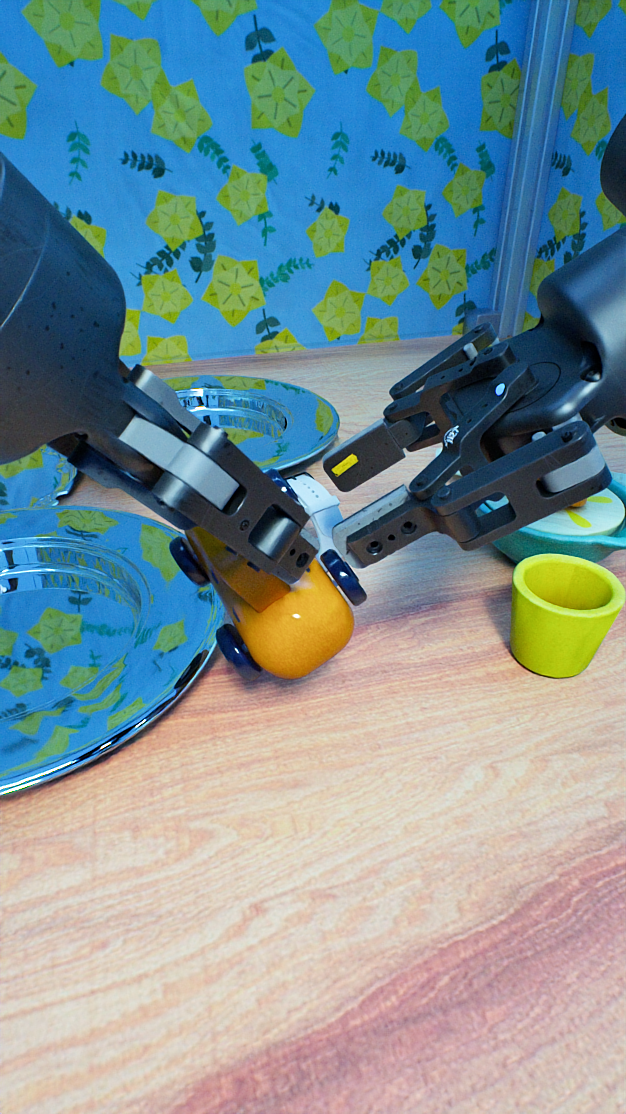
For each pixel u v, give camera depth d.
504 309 0.949
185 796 0.311
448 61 0.788
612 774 0.323
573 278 0.250
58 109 0.683
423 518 0.264
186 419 0.220
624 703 0.362
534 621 0.356
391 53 0.763
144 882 0.275
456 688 0.371
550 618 0.347
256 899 0.270
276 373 0.829
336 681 0.375
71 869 0.280
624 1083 0.217
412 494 0.264
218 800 0.309
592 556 0.430
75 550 0.453
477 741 0.340
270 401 0.691
